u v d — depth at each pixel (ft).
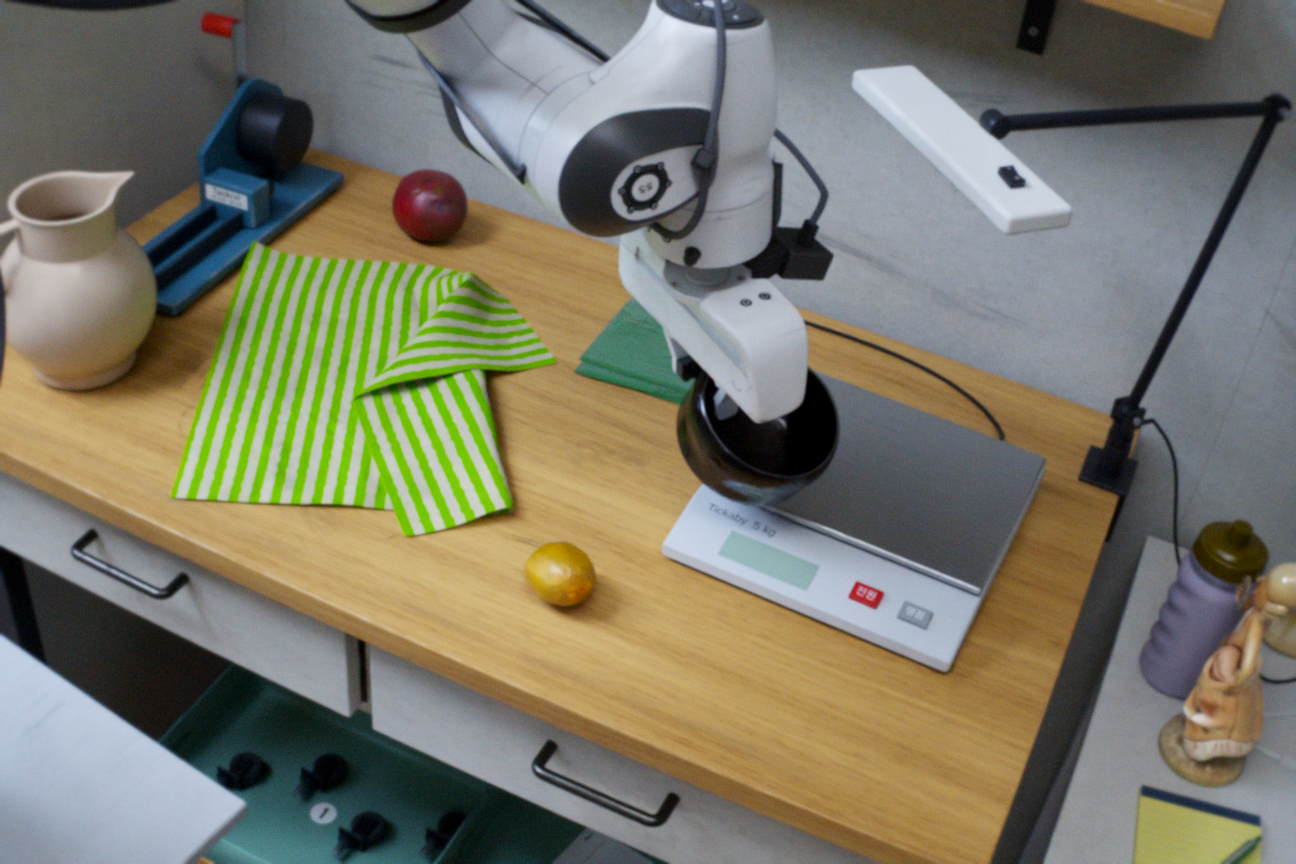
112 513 3.765
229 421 4.042
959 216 4.477
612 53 4.674
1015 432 4.426
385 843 5.431
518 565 3.739
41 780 2.916
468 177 5.189
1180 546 4.771
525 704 3.444
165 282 4.427
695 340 3.493
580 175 2.866
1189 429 4.527
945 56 4.213
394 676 3.730
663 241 3.259
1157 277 4.302
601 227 2.960
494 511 3.877
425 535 3.786
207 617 3.962
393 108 5.160
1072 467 4.321
